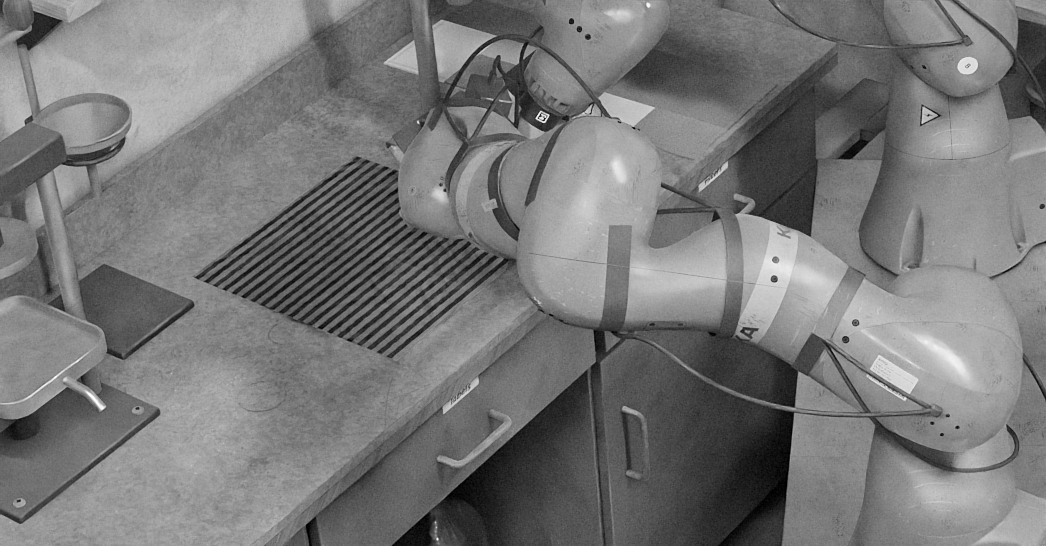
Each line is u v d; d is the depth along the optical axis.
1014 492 2.973
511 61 3.913
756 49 3.891
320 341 3.390
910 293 2.840
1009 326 2.825
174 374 3.357
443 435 3.385
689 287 2.785
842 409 3.376
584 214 2.761
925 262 3.571
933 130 3.507
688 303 2.789
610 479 3.784
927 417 2.773
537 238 2.780
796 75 3.823
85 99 3.332
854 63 4.679
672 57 3.885
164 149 3.634
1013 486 2.967
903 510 2.936
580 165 2.773
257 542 3.084
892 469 2.949
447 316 3.409
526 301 3.424
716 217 2.872
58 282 3.541
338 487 3.187
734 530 4.295
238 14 3.698
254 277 3.515
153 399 3.318
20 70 3.380
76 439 3.245
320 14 3.849
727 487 4.102
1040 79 4.062
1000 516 2.946
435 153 3.129
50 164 3.089
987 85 3.390
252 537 3.087
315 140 3.784
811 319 2.789
